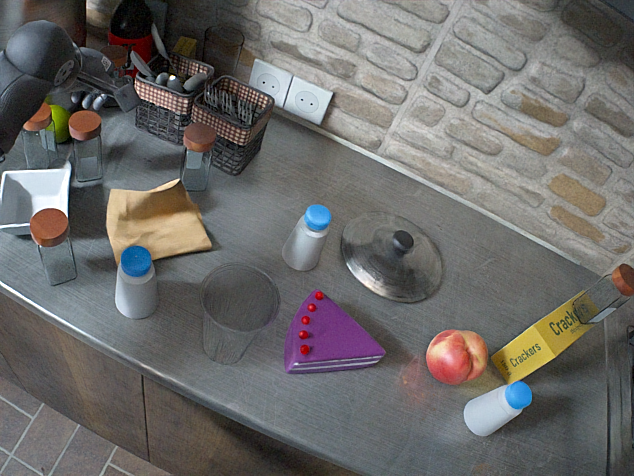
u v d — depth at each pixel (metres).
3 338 0.867
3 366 1.079
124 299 0.599
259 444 0.721
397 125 0.934
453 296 0.831
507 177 0.927
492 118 0.848
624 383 0.838
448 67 0.809
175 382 0.597
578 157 0.840
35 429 1.230
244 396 0.615
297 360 0.617
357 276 0.779
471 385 0.730
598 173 0.848
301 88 0.923
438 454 0.643
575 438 0.723
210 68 0.826
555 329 0.693
